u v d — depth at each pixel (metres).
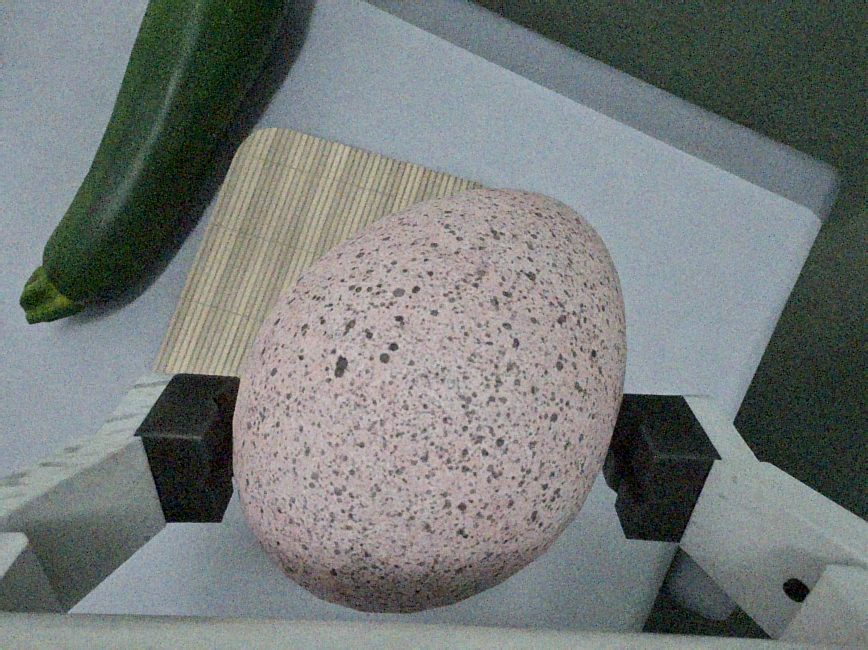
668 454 0.079
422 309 0.070
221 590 0.231
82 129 0.267
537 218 0.085
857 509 0.326
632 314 0.249
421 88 0.269
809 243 0.256
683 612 0.436
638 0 0.401
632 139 0.263
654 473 0.080
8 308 0.253
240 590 0.231
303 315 0.076
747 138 0.262
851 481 0.341
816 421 0.399
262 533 0.076
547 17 0.456
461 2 0.277
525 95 0.268
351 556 0.069
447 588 0.073
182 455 0.080
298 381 0.071
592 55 0.469
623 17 0.420
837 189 0.259
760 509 0.073
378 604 0.075
